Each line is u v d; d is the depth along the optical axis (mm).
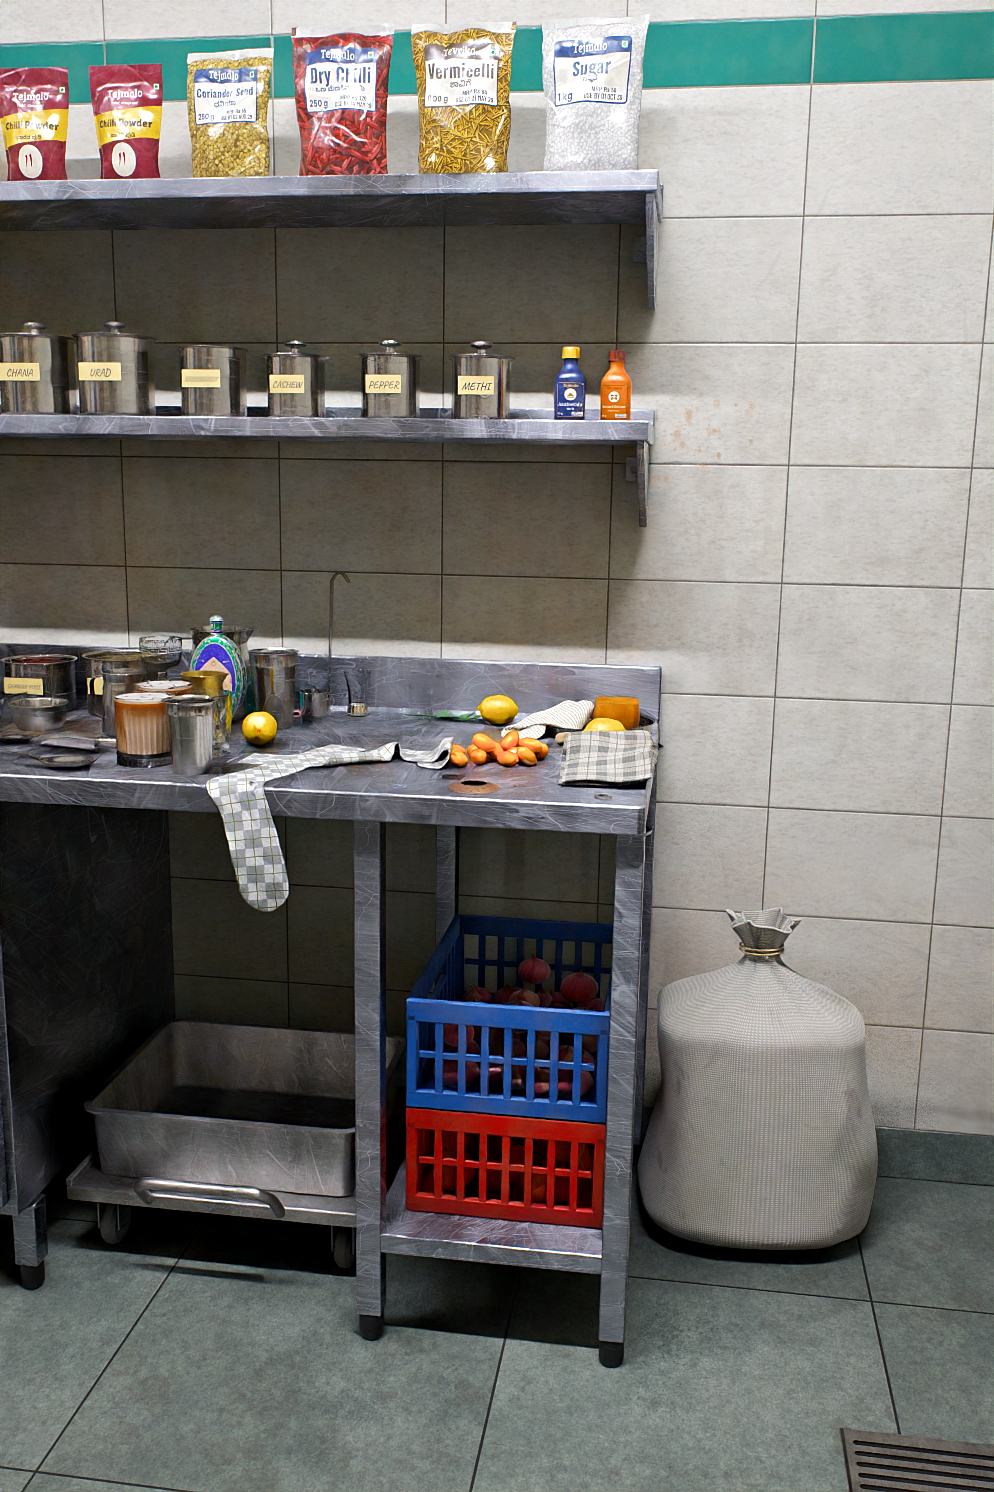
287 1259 2157
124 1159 2134
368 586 2373
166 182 2032
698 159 2149
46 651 2463
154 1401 1820
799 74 2101
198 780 1817
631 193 1951
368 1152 1888
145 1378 1866
